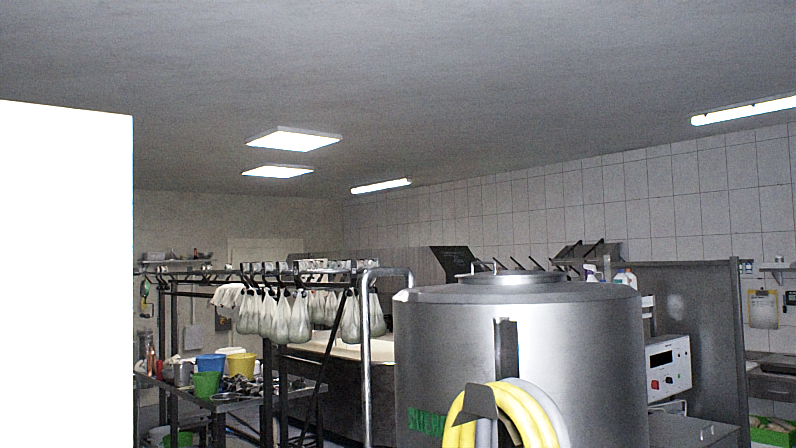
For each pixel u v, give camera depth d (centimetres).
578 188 636.3
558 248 654.9
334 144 520.4
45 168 73.1
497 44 287.9
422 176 736.6
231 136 475.9
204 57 293.9
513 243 704.2
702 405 355.0
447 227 792.0
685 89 377.4
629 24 267.6
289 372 645.8
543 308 190.4
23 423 70.0
